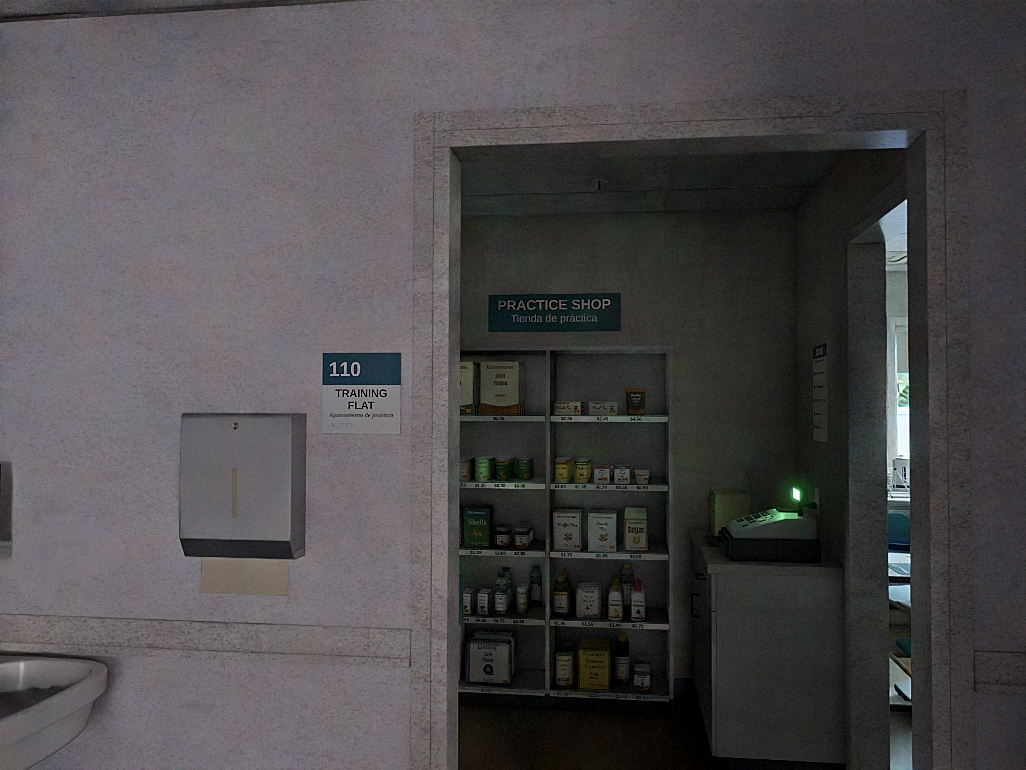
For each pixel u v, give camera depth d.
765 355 4.454
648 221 4.552
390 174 2.154
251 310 2.192
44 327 2.266
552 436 4.405
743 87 2.047
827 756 3.406
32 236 2.277
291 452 2.066
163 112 2.239
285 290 2.182
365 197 2.161
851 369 3.359
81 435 2.243
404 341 2.137
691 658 4.459
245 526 2.073
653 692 4.179
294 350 2.174
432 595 2.098
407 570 2.120
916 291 2.043
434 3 2.152
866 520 3.336
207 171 2.218
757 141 2.073
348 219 2.165
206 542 2.091
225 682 2.173
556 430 4.574
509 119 2.106
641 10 2.084
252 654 2.143
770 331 4.454
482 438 4.625
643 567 4.494
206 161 2.219
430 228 2.125
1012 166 1.963
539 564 4.566
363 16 2.175
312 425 2.162
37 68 2.289
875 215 2.982
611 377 4.544
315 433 2.161
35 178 2.281
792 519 3.517
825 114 2.009
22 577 2.253
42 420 2.259
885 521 3.327
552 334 4.601
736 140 2.066
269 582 2.122
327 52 2.185
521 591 4.349
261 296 2.190
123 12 2.244
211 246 2.211
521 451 4.595
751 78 2.045
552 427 4.405
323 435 2.158
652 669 4.474
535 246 4.627
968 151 1.976
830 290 3.701
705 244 4.510
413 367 2.120
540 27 2.115
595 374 4.556
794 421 4.426
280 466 2.066
